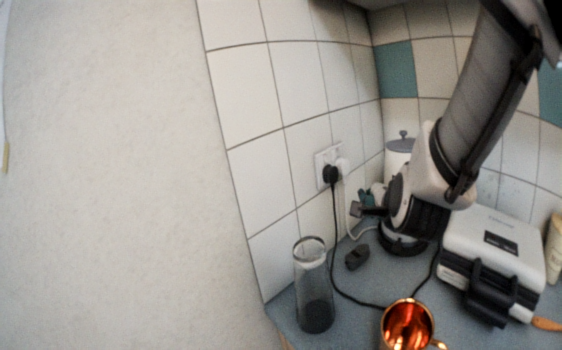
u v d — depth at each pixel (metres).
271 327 0.515
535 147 0.140
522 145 0.189
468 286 0.242
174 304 0.366
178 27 0.285
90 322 0.270
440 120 0.137
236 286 0.435
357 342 0.325
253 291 0.462
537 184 0.149
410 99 0.510
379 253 0.495
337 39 0.466
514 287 0.131
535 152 0.143
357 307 0.390
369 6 0.455
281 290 0.496
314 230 0.521
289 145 0.437
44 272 0.208
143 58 0.266
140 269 0.321
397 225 0.207
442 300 0.300
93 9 0.189
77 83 0.209
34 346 0.177
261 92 0.382
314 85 0.447
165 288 0.352
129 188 0.294
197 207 0.364
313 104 0.454
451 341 0.224
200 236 0.376
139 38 0.254
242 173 0.391
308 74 0.433
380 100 0.615
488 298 0.173
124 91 0.261
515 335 0.113
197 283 0.386
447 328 0.248
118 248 0.295
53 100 0.187
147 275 0.330
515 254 0.151
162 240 0.338
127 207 0.296
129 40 0.245
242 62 0.351
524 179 0.199
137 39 0.252
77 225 0.247
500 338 0.143
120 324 0.307
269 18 0.359
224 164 0.378
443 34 0.326
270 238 0.451
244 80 0.360
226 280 0.420
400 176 0.205
